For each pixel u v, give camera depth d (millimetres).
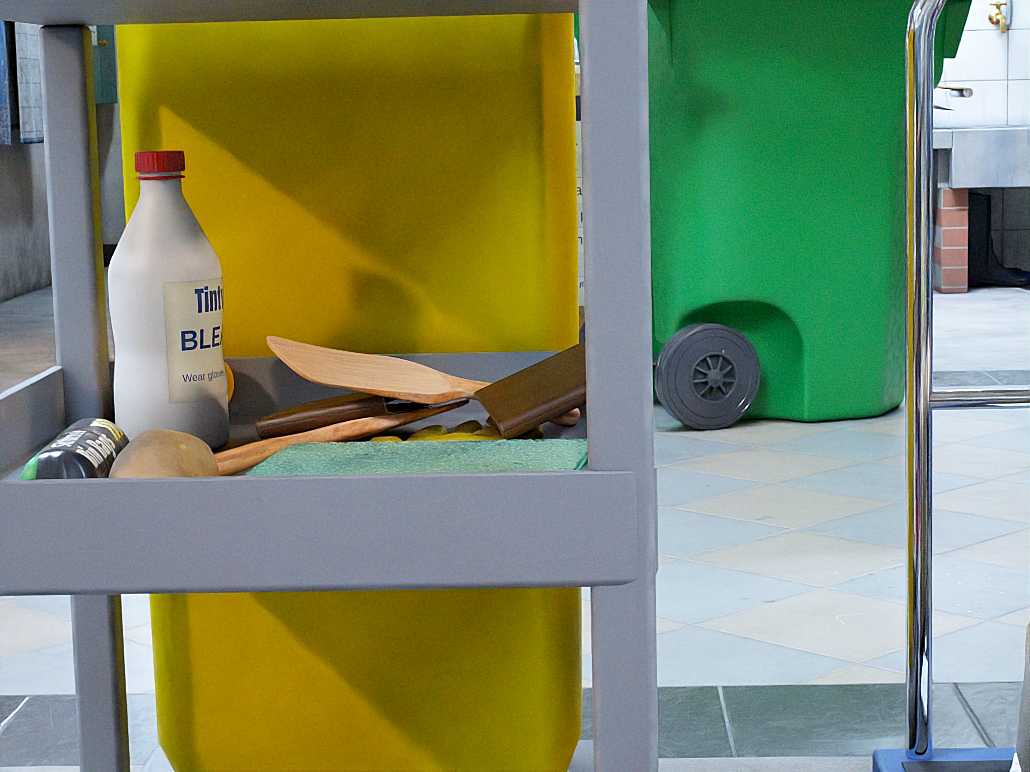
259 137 1622
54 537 1113
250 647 1685
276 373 1630
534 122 1614
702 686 2689
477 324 1638
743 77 4582
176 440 1233
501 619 1674
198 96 1620
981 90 8161
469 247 1629
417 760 1698
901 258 4863
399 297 1637
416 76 1611
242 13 1454
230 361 1630
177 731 1702
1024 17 8115
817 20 4615
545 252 1631
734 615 3050
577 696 1707
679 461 4342
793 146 4650
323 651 1683
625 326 1088
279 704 1692
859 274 4760
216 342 1506
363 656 1683
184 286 1476
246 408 1635
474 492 1102
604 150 1075
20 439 1484
